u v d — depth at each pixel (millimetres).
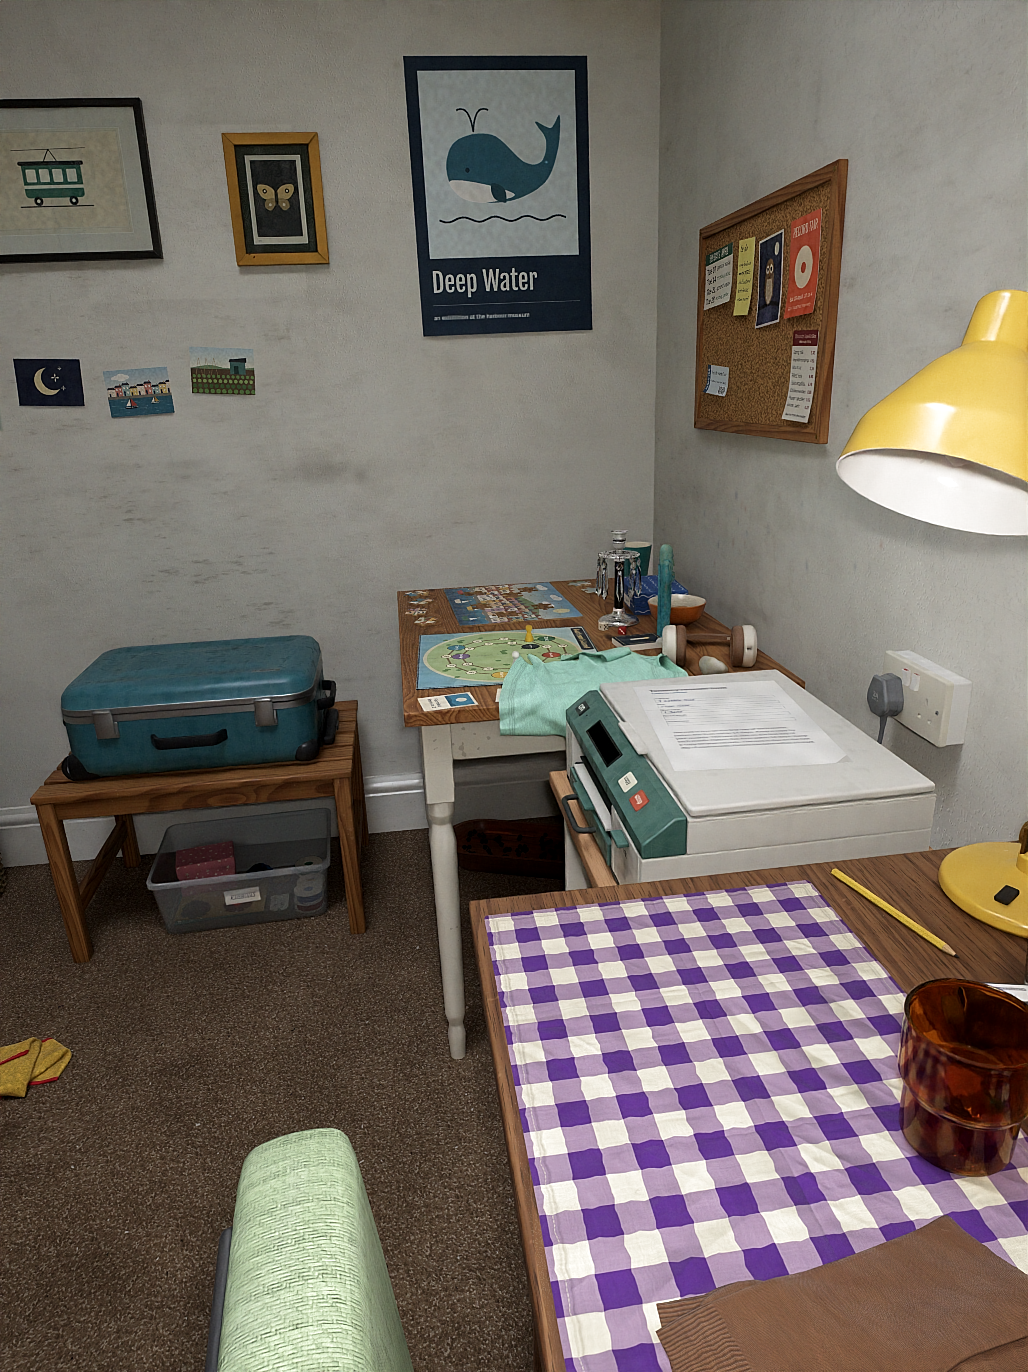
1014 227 928
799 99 1368
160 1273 1254
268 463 2160
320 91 1920
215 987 1871
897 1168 530
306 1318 280
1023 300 513
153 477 2133
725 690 1256
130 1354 1144
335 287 2054
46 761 2324
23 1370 1126
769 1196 515
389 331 2102
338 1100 1560
